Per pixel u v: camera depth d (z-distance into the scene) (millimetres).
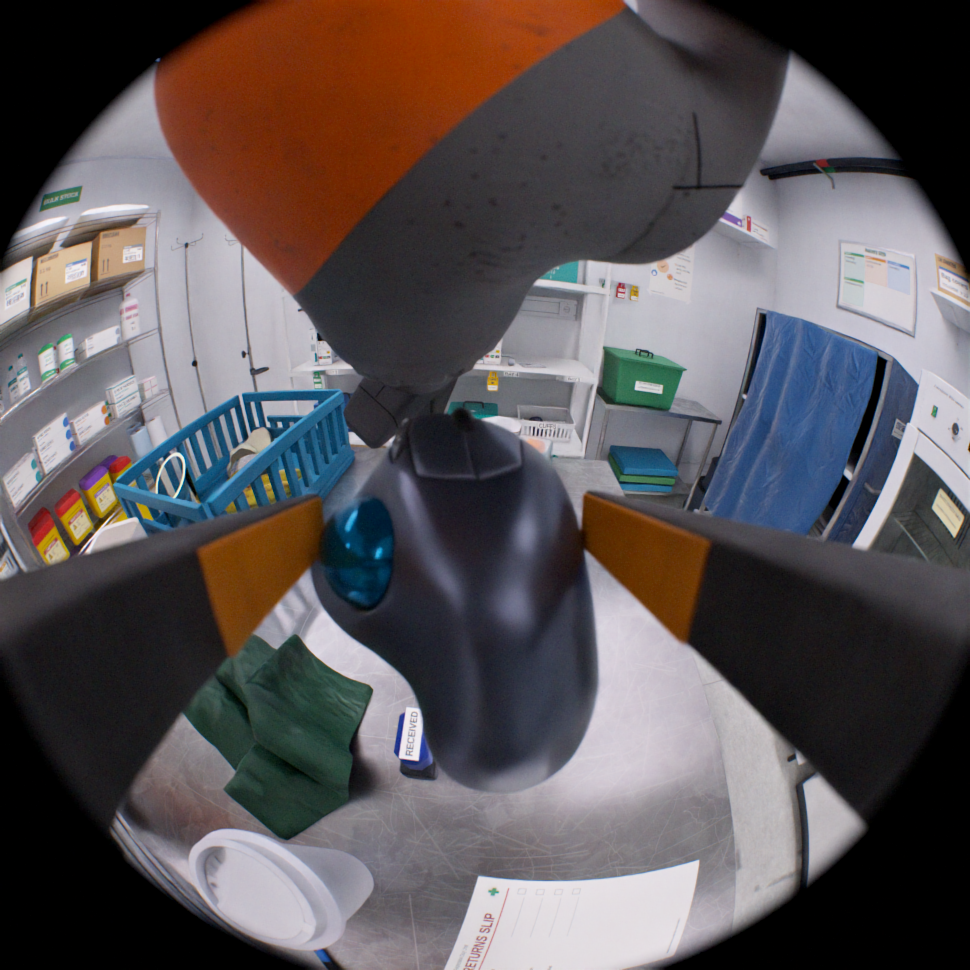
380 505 86
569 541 84
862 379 568
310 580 405
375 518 81
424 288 75
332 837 136
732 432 1478
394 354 114
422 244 56
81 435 693
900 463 396
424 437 98
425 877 115
